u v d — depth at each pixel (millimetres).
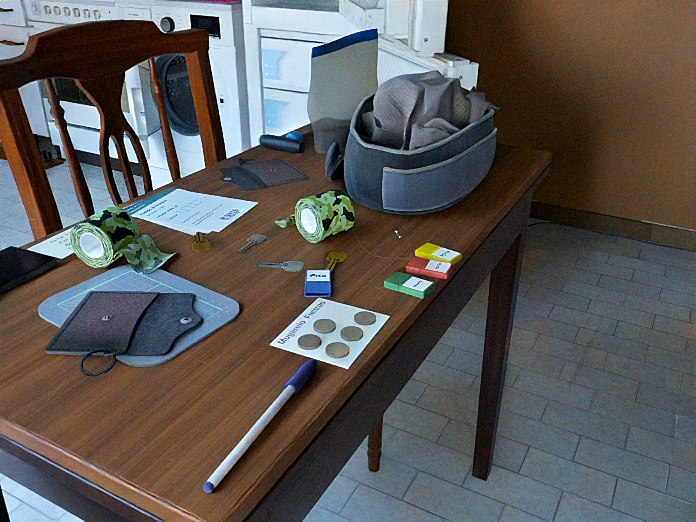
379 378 658
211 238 790
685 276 2304
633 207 2553
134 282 683
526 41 2499
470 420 1608
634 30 2306
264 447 470
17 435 490
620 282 2258
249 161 1057
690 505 1374
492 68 2604
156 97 1191
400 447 1520
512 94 2607
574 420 1612
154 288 672
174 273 708
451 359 1838
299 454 488
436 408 1647
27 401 513
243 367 556
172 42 1187
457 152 849
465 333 1958
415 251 752
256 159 1067
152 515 440
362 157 828
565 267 2356
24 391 524
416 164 808
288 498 530
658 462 1486
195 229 810
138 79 2321
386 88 902
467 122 927
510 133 2675
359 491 1399
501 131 2690
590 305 2115
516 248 1147
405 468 1461
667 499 1388
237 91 2503
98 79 1086
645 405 1666
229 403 514
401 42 1661
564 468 1466
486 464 1400
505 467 1467
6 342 586
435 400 1675
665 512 1357
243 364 560
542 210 2728
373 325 617
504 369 1298
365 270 719
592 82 2443
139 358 561
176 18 2499
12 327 608
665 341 1932
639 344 1916
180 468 451
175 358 567
